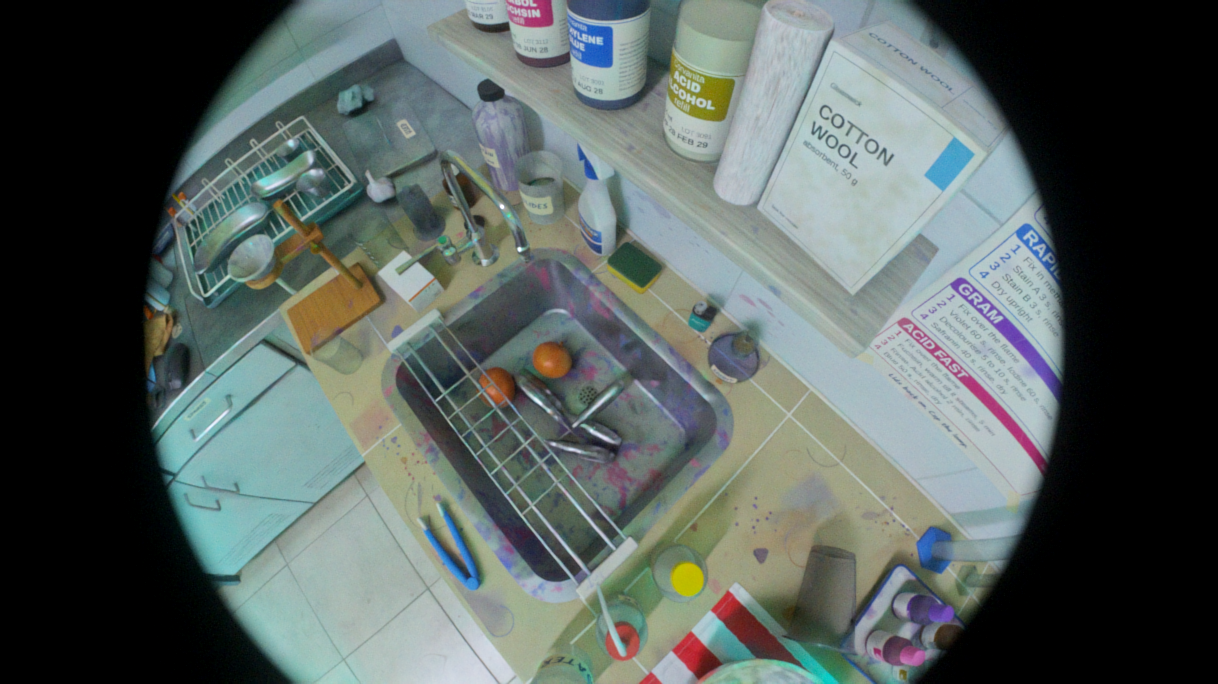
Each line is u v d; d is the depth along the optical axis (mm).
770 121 267
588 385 802
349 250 773
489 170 764
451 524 542
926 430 483
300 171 821
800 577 516
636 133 384
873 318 301
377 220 801
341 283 701
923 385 442
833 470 573
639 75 373
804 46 215
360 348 664
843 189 263
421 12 787
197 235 810
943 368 404
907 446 532
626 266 687
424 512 559
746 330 663
